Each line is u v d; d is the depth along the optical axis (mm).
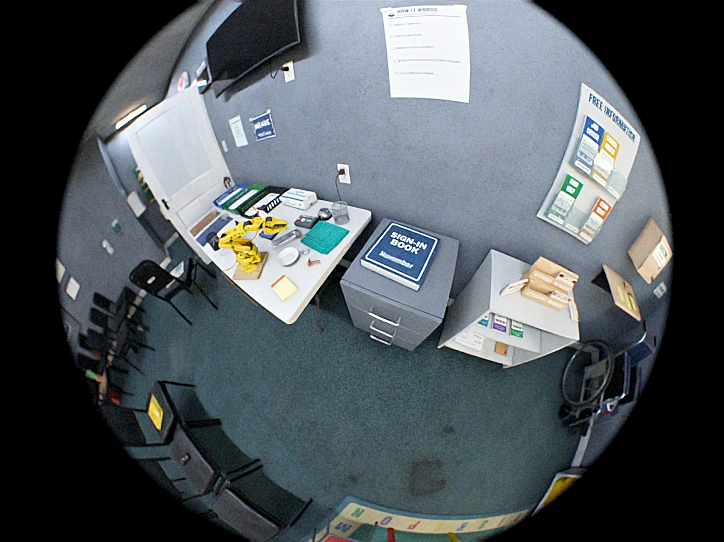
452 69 324
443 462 554
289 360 1107
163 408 349
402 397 920
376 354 1133
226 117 863
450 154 584
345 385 996
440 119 498
